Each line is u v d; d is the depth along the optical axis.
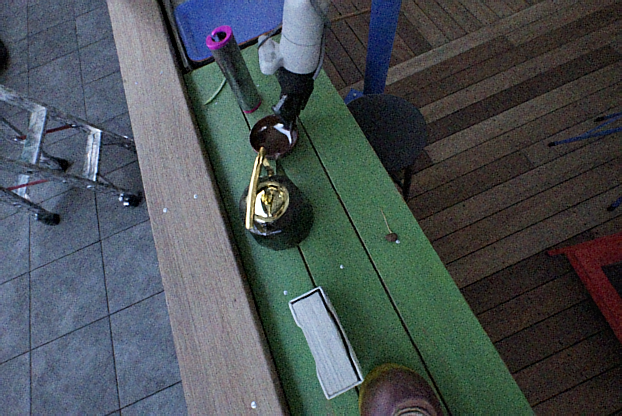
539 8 1.895
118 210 1.758
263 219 0.448
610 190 1.416
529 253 1.361
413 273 0.508
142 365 1.410
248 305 0.478
